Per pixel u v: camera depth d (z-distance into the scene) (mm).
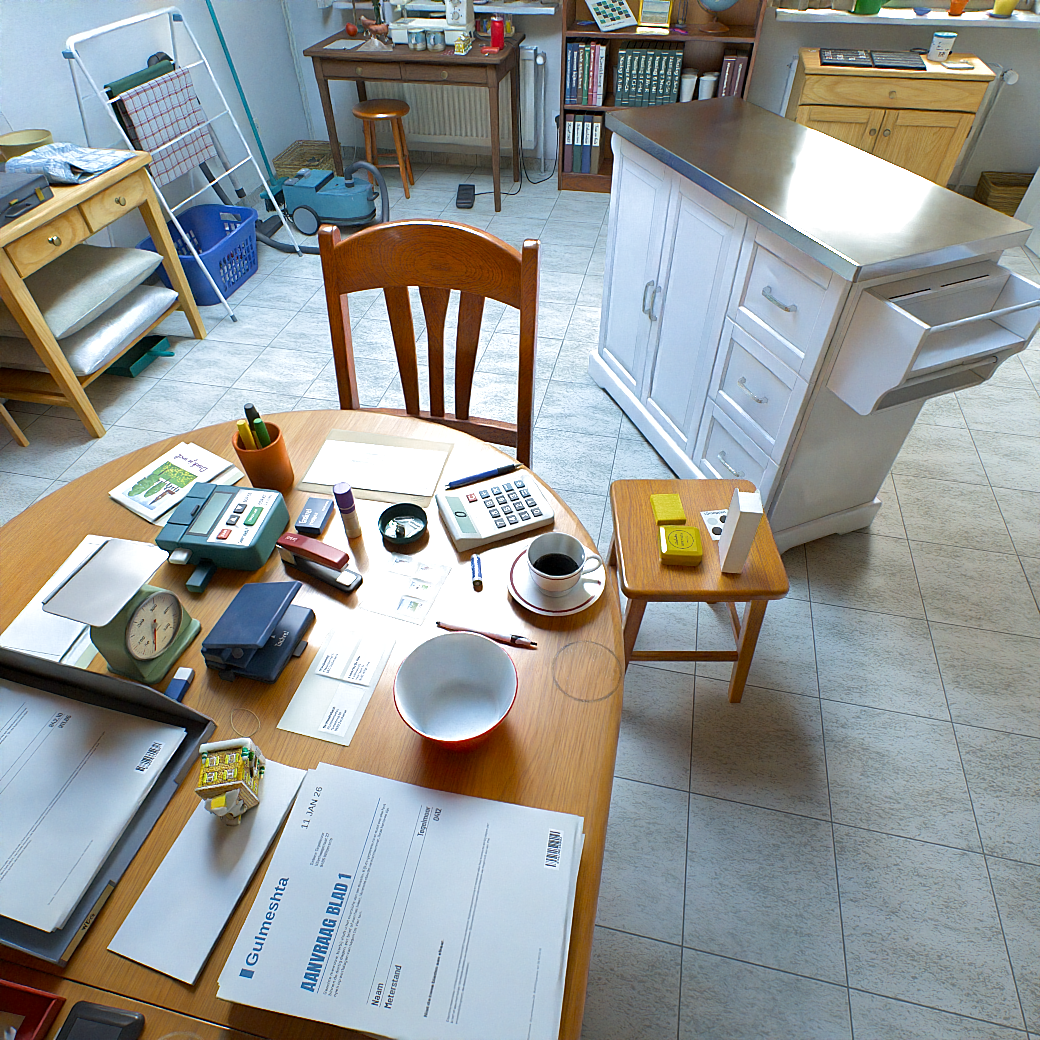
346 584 935
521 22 3698
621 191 2069
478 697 811
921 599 1854
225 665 837
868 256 1301
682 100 3580
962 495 2139
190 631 881
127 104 2451
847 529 2010
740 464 1874
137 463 1133
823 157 1692
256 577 956
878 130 3204
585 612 907
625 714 1624
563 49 3477
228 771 694
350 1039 589
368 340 2833
